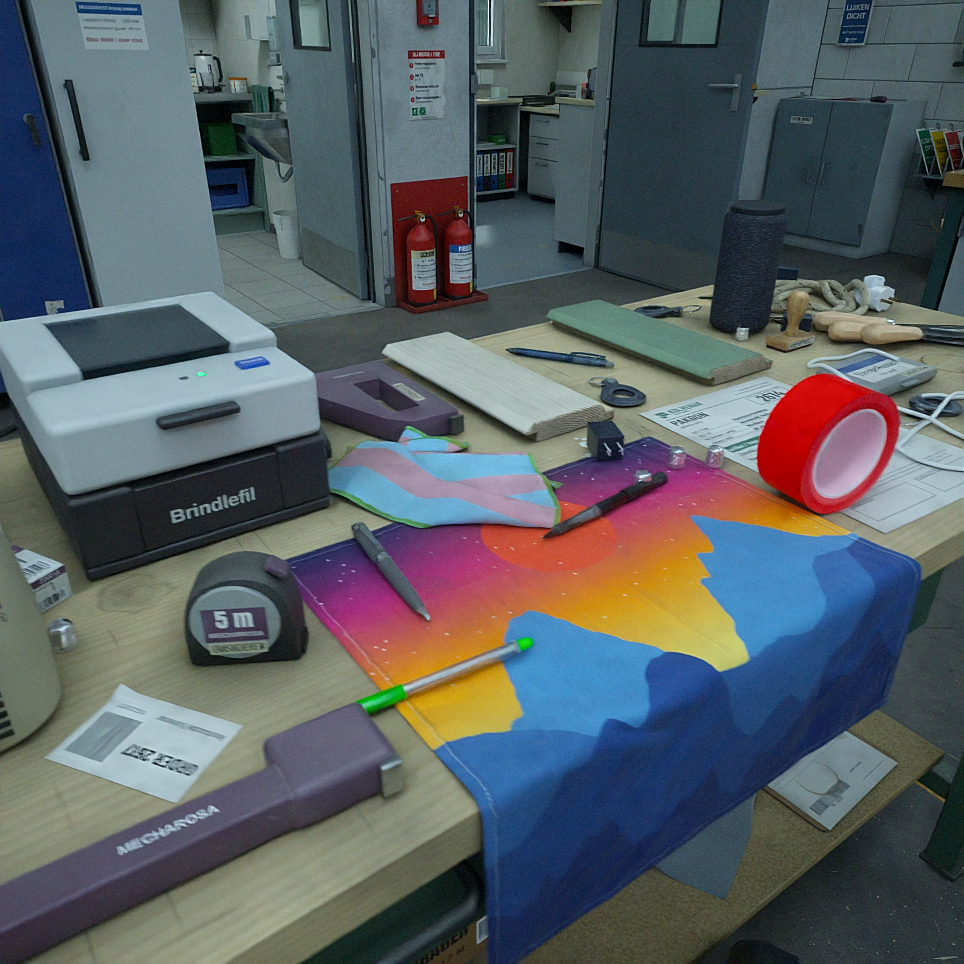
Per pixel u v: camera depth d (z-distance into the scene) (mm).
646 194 4623
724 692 549
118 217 2966
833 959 1294
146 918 388
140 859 385
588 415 870
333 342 3869
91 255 2965
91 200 2896
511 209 6889
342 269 4599
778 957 1003
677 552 660
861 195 5189
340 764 432
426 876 441
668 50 4250
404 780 458
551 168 6929
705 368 972
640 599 604
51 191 2858
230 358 685
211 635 523
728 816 1279
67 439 571
